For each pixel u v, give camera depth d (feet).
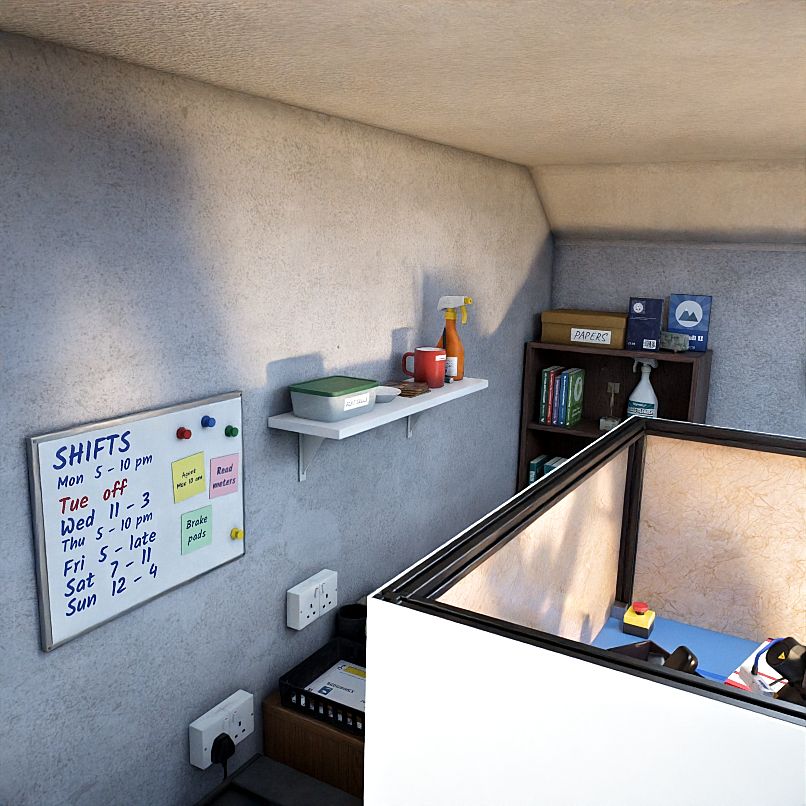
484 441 8.474
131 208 4.035
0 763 3.781
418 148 6.472
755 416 8.760
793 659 4.820
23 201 3.517
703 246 8.737
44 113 3.551
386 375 6.489
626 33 3.112
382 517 6.735
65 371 3.818
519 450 9.449
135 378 4.200
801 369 8.446
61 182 3.669
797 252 8.280
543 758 3.010
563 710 2.930
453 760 3.234
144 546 4.348
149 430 4.272
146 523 4.339
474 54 3.529
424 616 3.188
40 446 3.699
